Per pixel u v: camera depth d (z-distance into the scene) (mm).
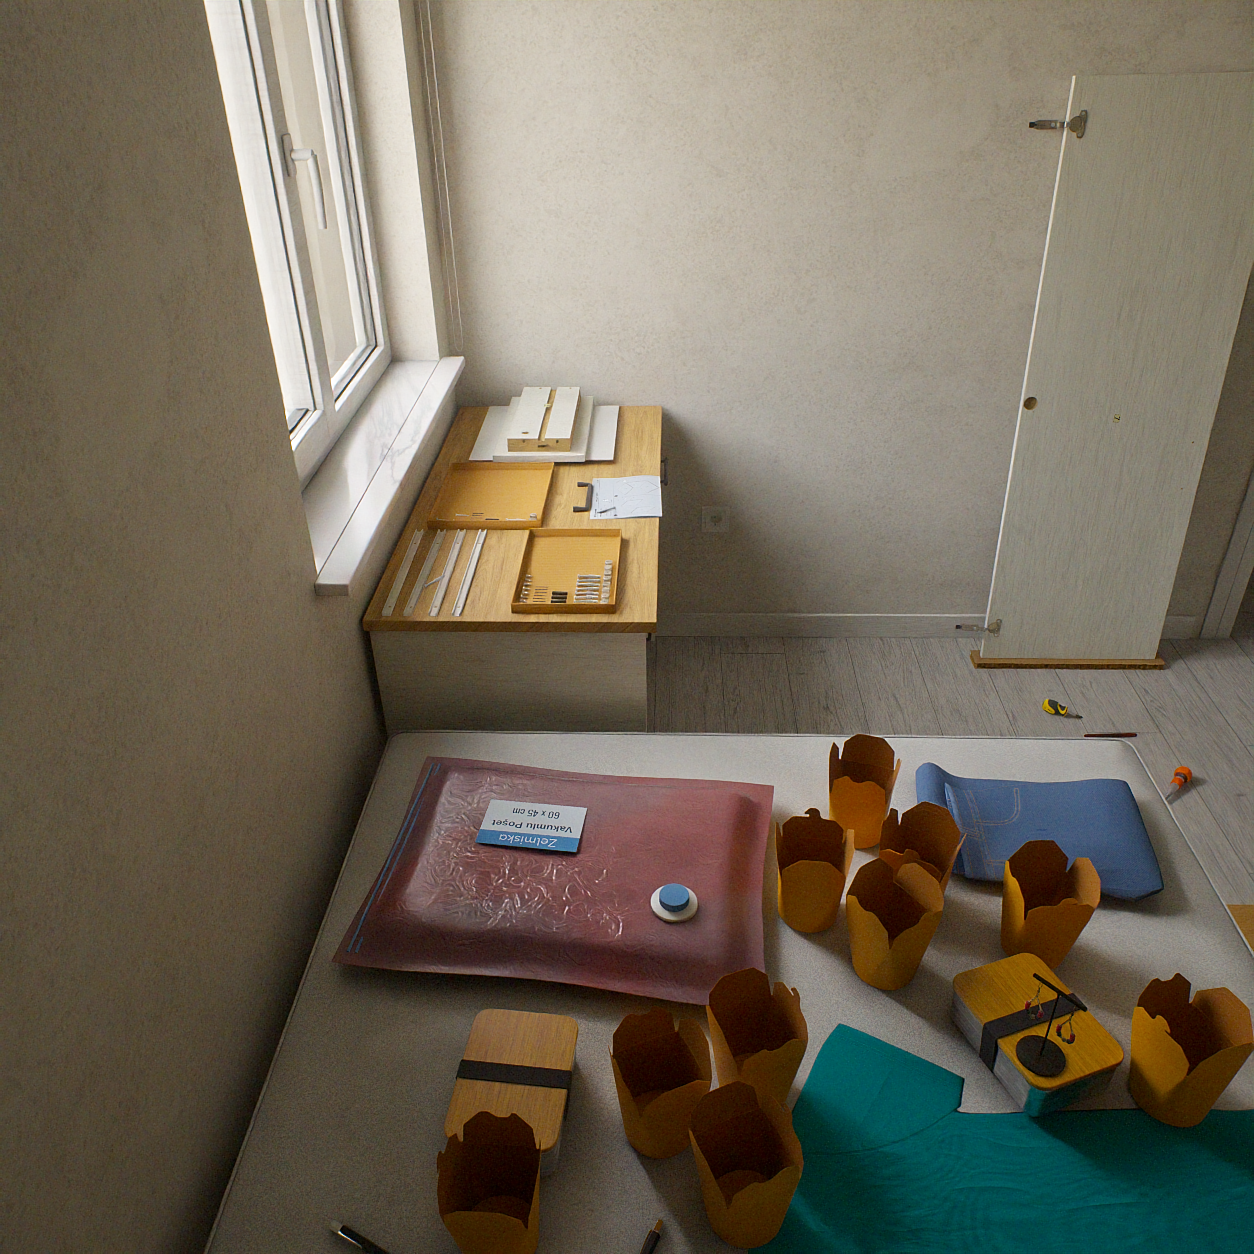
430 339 2680
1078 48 2403
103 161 1103
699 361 2831
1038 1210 1224
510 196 2630
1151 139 2468
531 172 2597
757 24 2407
